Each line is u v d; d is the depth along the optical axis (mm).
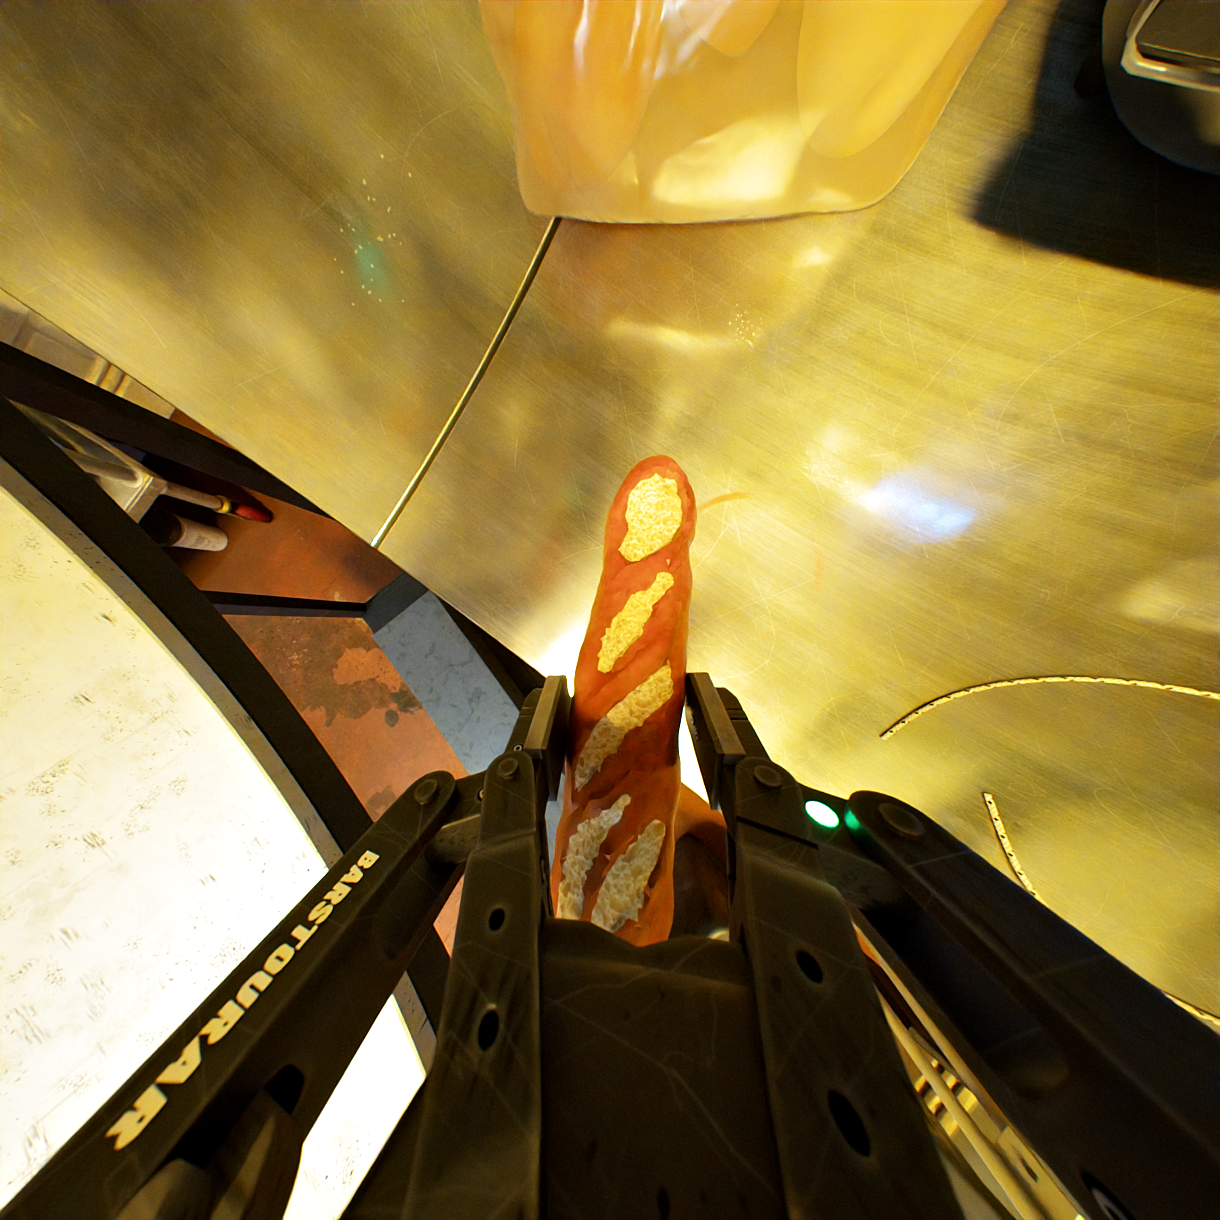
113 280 317
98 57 311
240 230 304
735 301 255
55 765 311
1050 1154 54
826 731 249
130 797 304
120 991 303
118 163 313
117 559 327
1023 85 238
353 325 295
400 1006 279
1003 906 54
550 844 910
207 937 296
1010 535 235
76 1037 306
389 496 294
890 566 243
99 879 306
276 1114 50
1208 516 227
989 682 237
